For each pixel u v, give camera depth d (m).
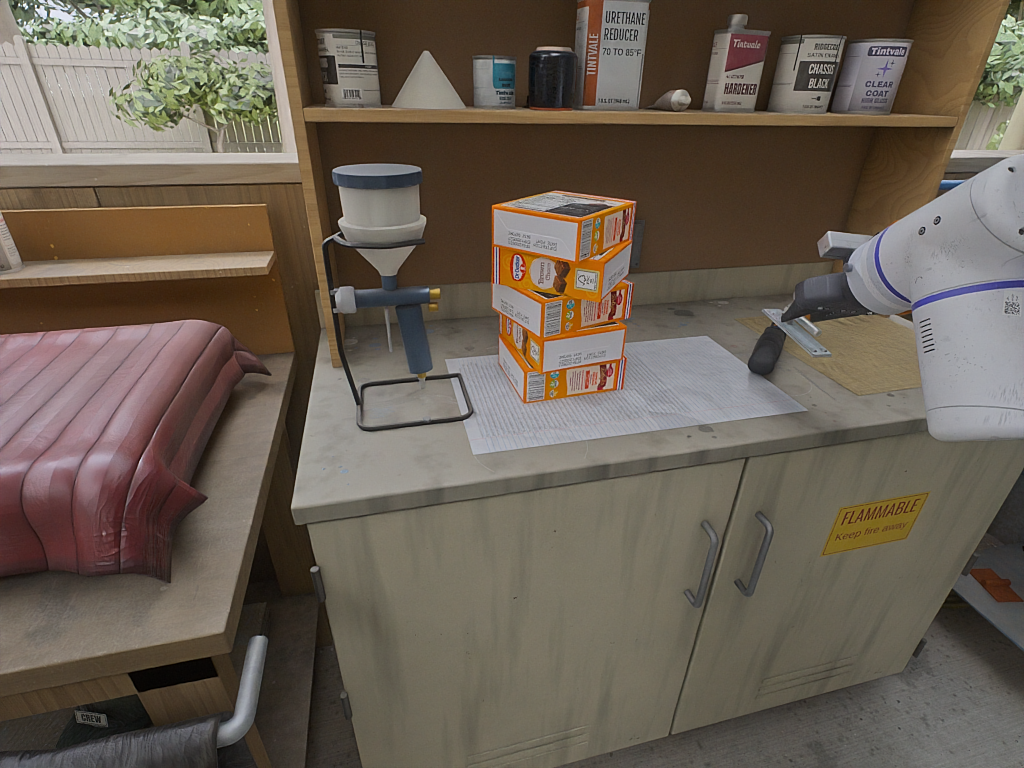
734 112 0.988
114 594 0.594
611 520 0.809
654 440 0.789
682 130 1.108
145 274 0.902
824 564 1.012
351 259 1.068
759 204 1.233
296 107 0.767
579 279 0.781
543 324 0.795
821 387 0.943
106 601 0.586
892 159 1.180
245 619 1.214
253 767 0.626
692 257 1.255
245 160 1.000
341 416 0.828
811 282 0.703
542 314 0.786
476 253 1.124
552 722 1.041
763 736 1.287
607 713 1.076
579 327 0.838
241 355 0.947
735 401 0.892
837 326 1.189
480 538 0.760
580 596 0.877
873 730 1.305
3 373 0.716
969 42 1.008
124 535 0.535
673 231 1.212
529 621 0.876
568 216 0.734
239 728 0.538
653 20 0.997
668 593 0.933
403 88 0.859
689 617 0.985
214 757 0.519
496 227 0.801
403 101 0.849
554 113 0.855
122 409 0.630
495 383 0.929
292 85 0.753
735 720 1.318
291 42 0.730
